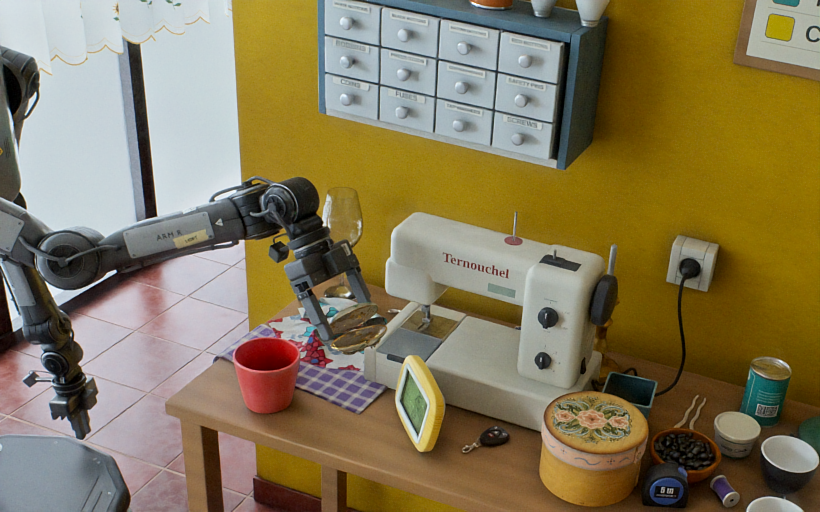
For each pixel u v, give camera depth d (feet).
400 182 6.501
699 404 5.949
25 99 6.068
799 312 6.017
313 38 6.235
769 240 5.874
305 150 6.625
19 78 5.864
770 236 5.861
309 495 8.069
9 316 9.701
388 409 5.533
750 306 6.102
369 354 5.640
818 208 5.694
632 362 6.274
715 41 5.461
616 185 6.027
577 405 5.183
